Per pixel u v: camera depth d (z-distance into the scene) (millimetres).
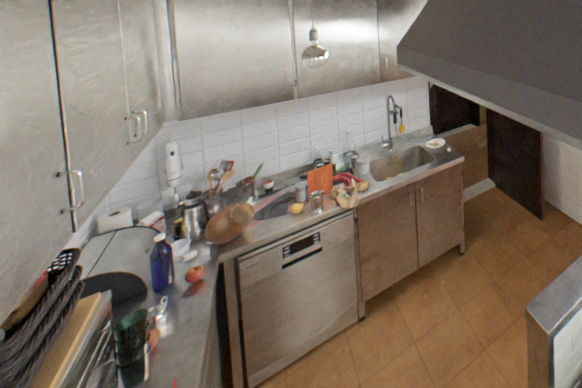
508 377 1800
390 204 2227
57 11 854
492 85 652
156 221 1743
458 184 2596
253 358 1751
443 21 944
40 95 769
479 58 713
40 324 831
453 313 2176
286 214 1928
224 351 1836
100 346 964
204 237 1757
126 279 1384
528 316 1071
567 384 1081
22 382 695
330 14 2203
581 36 534
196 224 1736
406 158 2754
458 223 2606
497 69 648
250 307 1737
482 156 4347
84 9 986
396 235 2262
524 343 1975
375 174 2581
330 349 1969
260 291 1762
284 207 1991
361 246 2106
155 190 1900
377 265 2178
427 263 2596
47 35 808
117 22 1205
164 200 1925
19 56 711
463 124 5397
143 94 1410
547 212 3177
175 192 1906
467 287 2370
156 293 1419
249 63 1922
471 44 767
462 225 2633
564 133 500
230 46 1863
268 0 1974
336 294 2017
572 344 1097
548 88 527
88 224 1591
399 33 2529
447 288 2366
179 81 1729
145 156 1870
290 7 2066
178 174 1901
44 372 770
